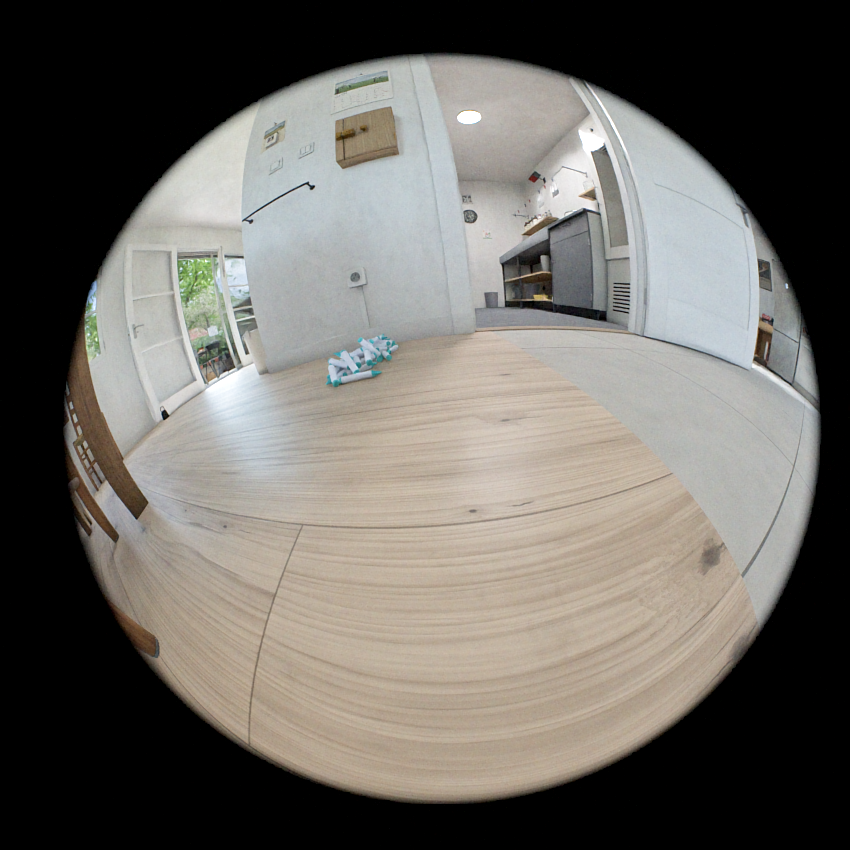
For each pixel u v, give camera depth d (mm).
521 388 310
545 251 1925
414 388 357
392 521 144
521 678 52
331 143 287
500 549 117
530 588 93
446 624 83
